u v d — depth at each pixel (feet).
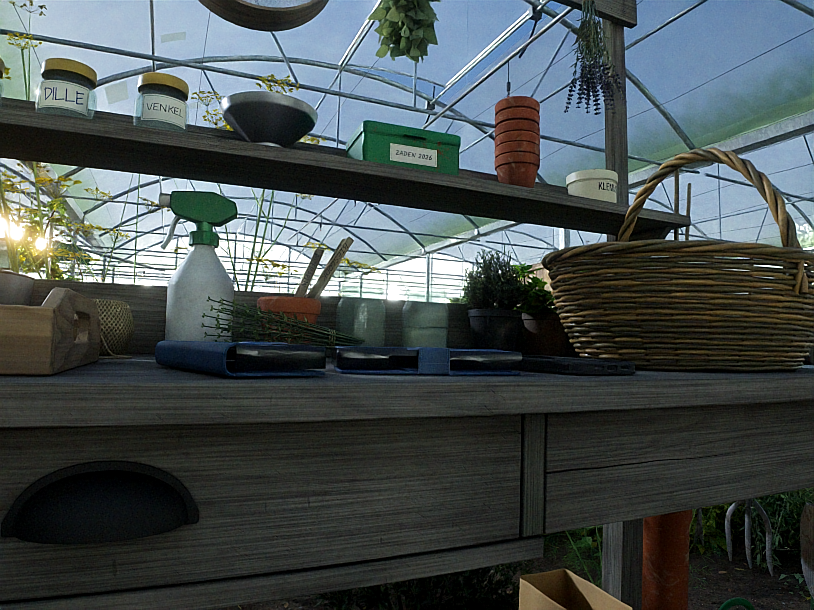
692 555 6.921
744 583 6.017
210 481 1.074
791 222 1.993
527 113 3.031
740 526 7.455
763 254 1.893
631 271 1.918
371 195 2.861
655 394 1.433
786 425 1.816
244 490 1.099
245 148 2.284
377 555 1.203
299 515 1.140
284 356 1.166
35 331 0.995
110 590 0.991
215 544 1.070
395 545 1.222
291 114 2.440
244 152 2.281
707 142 16.126
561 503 1.415
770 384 1.634
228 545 1.080
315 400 1.070
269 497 1.118
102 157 2.312
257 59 17.805
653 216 3.216
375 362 1.417
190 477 1.060
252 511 1.103
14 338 0.980
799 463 1.837
